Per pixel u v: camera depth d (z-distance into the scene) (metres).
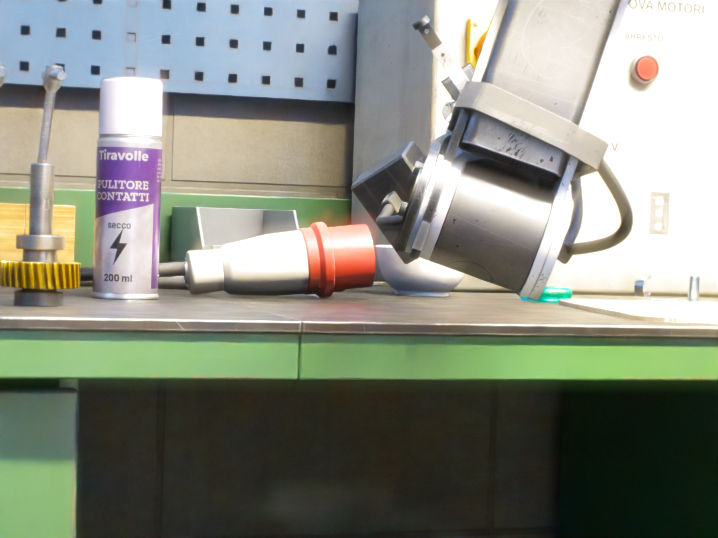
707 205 1.695
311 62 1.849
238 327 1.089
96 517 1.820
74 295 1.321
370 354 1.122
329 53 1.880
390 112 1.724
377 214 1.113
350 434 1.904
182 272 1.375
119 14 1.783
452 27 1.604
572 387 1.914
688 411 1.652
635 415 1.761
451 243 0.872
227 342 1.092
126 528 1.830
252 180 1.858
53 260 1.172
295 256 1.375
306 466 1.890
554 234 0.871
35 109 1.783
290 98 1.843
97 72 1.802
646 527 1.731
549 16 0.891
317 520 1.896
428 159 0.877
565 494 1.925
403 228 0.873
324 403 1.894
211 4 1.813
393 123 1.713
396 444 1.922
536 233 0.867
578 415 1.897
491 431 1.957
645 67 1.658
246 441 1.868
